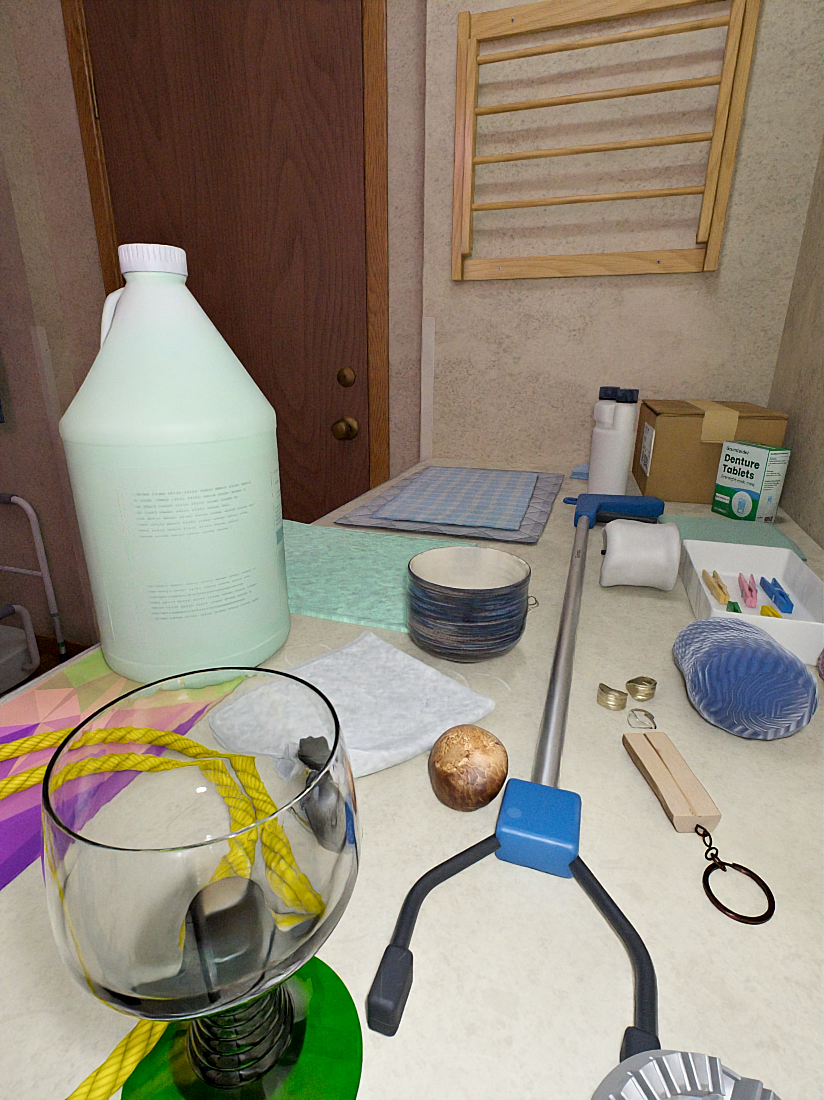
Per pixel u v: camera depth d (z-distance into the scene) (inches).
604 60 39.99
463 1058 8.14
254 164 58.47
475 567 20.08
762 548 24.59
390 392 61.05
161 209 63.55
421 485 40.20
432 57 43.48
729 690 14.12
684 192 39.53
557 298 45.69
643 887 10.74
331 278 59.41
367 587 23.84
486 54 42.25
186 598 15.97
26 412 74.82
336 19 51.83
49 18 61.12
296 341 62.92
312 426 65.49
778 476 31.80
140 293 15.13
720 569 25.34
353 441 64.31
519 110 41.57
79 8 59.40
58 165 66.28
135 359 14.69
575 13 39.24
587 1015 8.67
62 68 62.38
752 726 14.14
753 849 11.56
